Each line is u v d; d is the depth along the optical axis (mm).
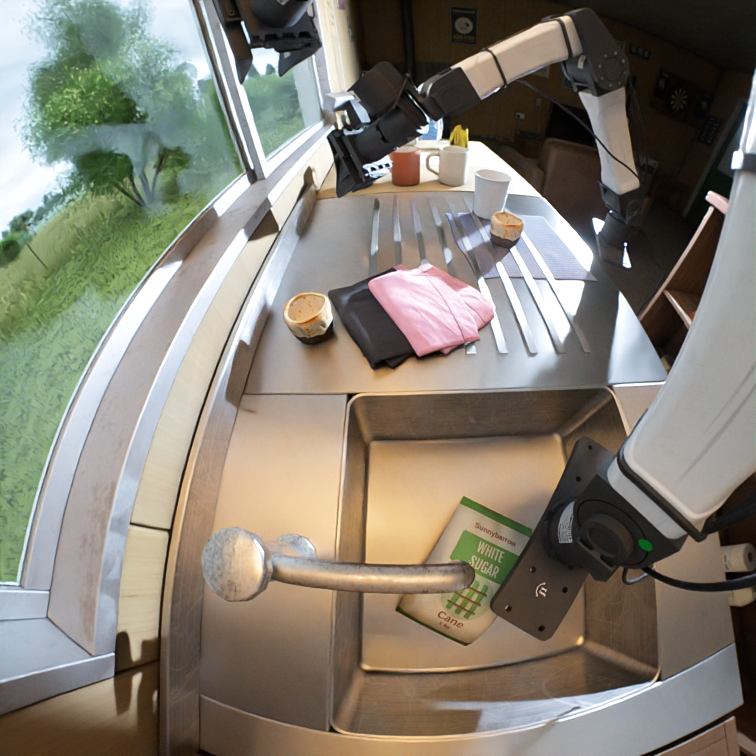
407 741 117
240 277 344
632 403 266
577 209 1668
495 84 231
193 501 221
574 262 417
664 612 133
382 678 235
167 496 204
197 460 236
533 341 329
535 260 424
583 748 79
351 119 332
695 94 1223
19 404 1637
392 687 212
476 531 297
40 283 3697
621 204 343
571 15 121
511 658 240
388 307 341
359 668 254
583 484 220
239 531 143
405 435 422
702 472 60
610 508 110
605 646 185
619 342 317
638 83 1514
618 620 185
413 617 278
